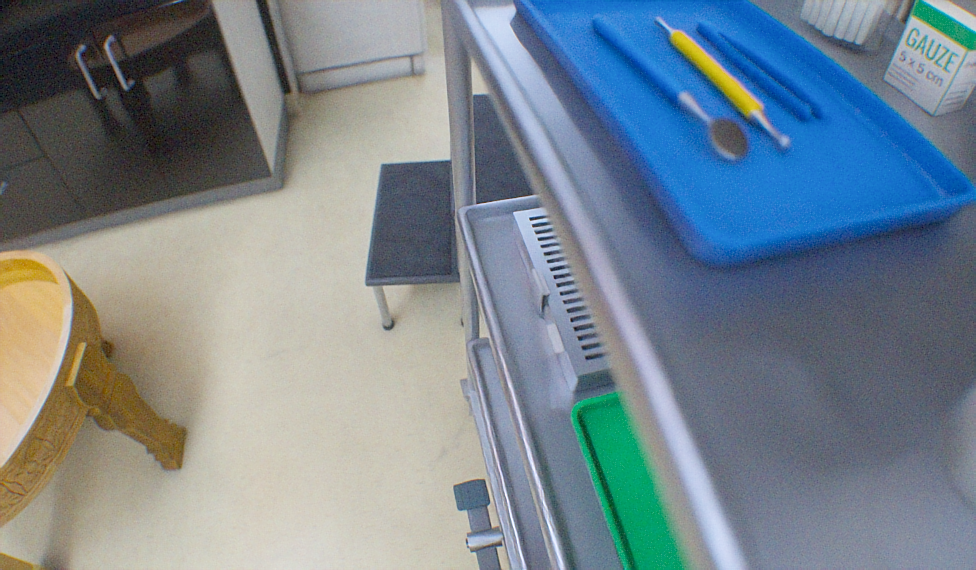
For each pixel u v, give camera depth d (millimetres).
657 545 350
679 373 162
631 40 293
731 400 154
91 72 1029
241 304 1249
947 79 252
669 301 181
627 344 151
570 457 403
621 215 211
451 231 1119
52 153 1153
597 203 216
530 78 287
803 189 217
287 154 1655
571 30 328
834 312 174
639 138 213
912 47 269
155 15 980
